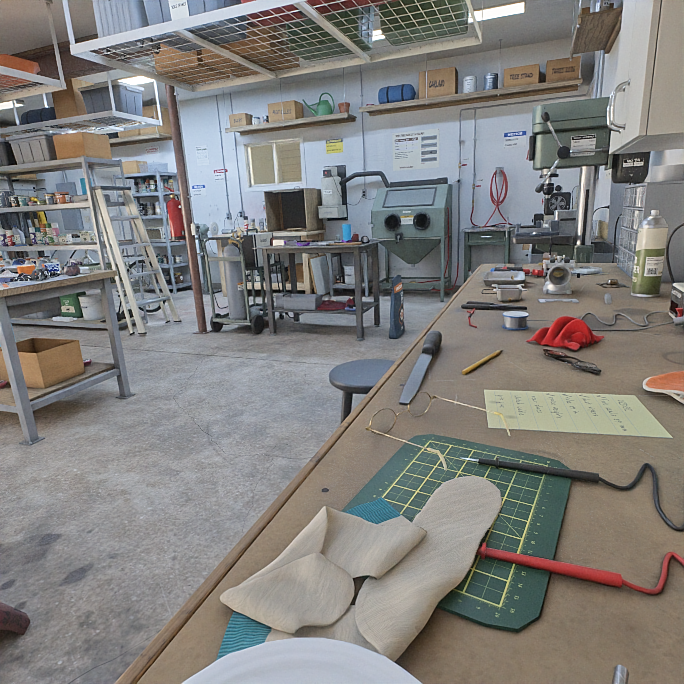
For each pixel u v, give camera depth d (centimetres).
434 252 635.7
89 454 248.2
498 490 44.8
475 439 55.8
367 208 652.8
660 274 126.5
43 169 546.7
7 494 215.1
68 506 203.6
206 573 161.4
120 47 318.5
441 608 32.6
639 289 128.6
